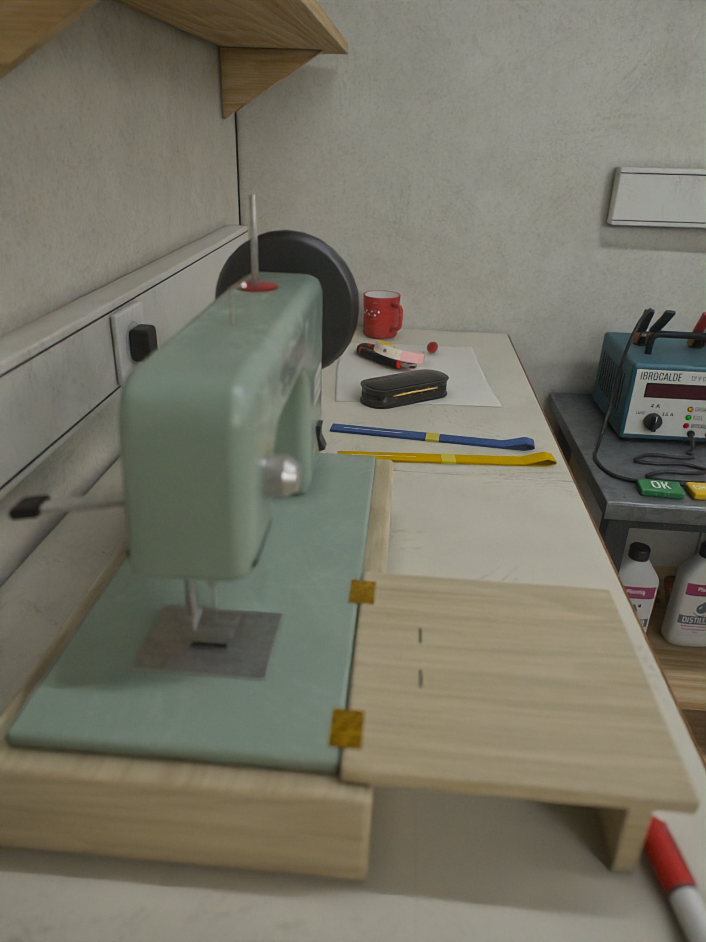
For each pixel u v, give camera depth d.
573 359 1.645
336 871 0.421
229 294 0.485
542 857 0.445
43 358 0.661
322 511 0.664
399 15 1.379
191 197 1.219
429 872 0.434
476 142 1.463
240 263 0.696
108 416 0.926
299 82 1.443
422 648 0.492
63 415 0.707
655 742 0.422
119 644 0.487
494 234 1.539
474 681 0.464
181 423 0.388
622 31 1.360
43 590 0.681
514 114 1.436
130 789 0.405
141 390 0.391
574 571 0.737
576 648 0.497
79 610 0.539
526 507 0.860
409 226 1.546
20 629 0.628
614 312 1.590
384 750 0.410
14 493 0.709
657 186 1.431
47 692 0.445
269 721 0.428
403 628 0.511
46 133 0.730
